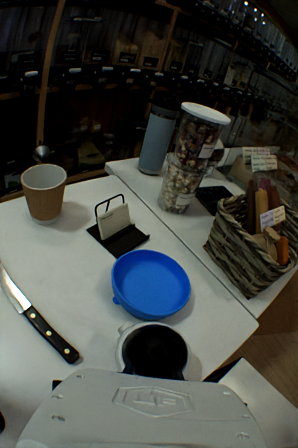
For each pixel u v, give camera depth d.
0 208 0.509
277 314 1.445
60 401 0.070
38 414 0.054
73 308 0.387
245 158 0.507
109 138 2.303
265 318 1.405
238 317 0.446
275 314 1.442
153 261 0.494
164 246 0.551
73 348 0.317
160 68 1.567
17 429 0.184
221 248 0.511
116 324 0.386
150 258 0.490
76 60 1.105
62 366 0.302
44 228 0.503
